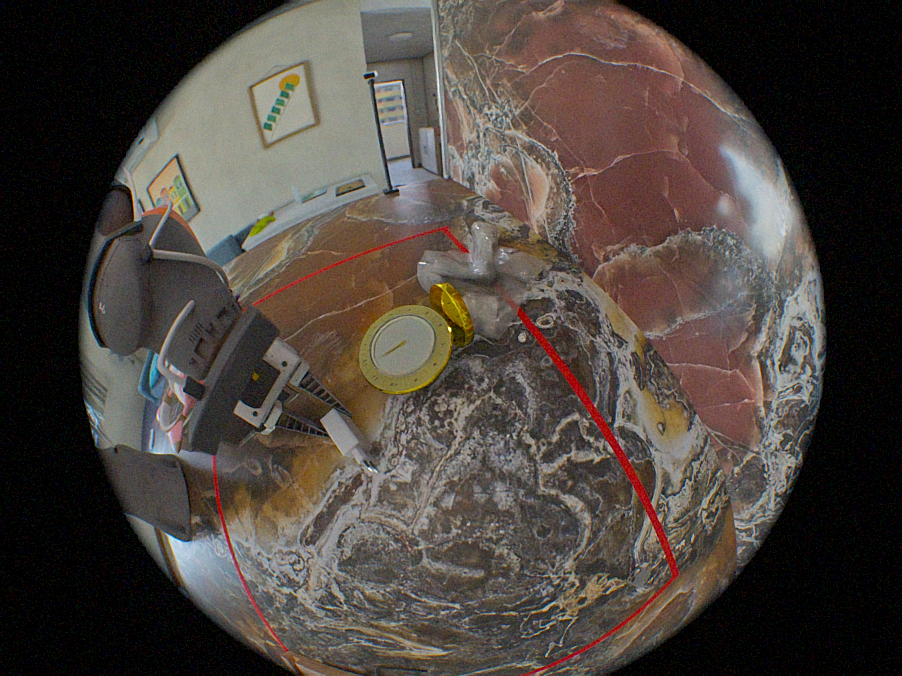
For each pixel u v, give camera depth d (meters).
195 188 0.647
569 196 0.380
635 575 0.109
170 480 0.124
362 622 0.104
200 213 0.821
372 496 0.226
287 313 0.416
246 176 0.907
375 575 0.159
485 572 0.164
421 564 0.173
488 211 0.616
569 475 0.227
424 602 0.138
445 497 0.226
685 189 0.152
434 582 0.158
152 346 0.070
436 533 0.199
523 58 0.210
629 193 0.251
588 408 0.276
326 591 0.130
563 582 0.138
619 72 0.100
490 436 0.268
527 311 0.382
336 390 0.312
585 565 0.147
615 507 0.188
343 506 0.215
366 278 0.457
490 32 0.184
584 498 0.206
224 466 0.219
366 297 0.423
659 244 0.243
